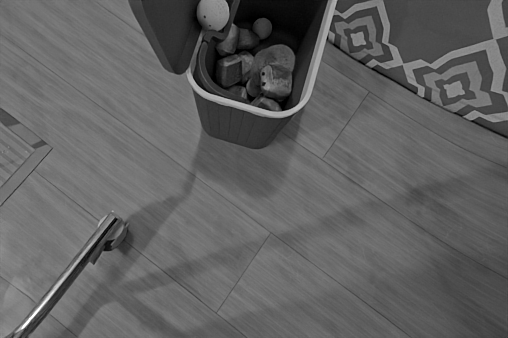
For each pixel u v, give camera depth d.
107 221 0.488
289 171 0.610
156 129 0.625
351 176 0.608
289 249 0.585
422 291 0.572
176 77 0.645
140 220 0.594
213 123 0.502
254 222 0.593
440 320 0.565
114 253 0.584
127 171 0.611
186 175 0.609
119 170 0.611
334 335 0.559
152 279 0.576
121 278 0.576
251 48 0.600
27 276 0.577
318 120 0.628
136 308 0.567
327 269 0.578
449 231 0.591
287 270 0.578
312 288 0.573
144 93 0.639
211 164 0.613
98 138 0.622
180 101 0.636
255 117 0.407
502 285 0.577
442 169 0.611
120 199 0.601
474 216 0.596
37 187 0.606
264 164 0.613
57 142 0.621
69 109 0.633
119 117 0.630
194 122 0.628
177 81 0.643
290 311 0.566
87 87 0.641
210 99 0.387
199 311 0.566
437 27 0.655
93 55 0.653
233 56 0.565
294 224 0.593
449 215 0.596
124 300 0.570
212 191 0.604
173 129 0.625
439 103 0.626
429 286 0.574
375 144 0.619
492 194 0.603
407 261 0.581
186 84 0.642
